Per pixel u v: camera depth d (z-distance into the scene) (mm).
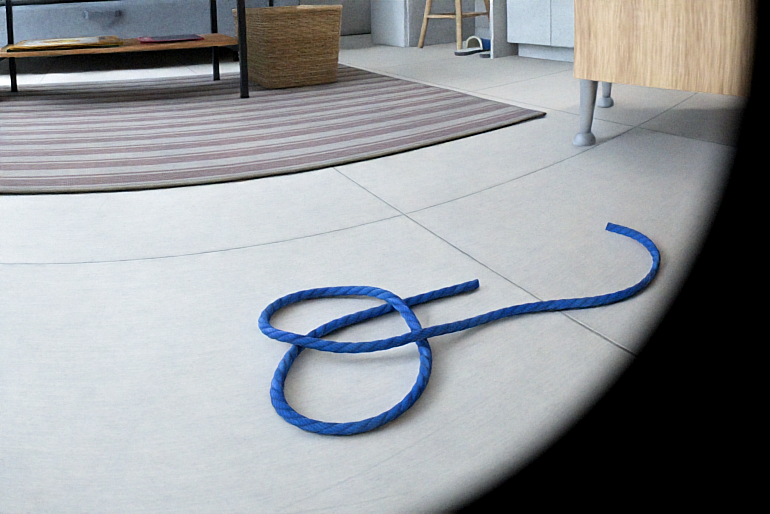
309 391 306
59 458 237
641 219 395
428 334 326
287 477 214
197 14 2328
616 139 682
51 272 531
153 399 312
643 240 341
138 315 443
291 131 1097
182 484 216
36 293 480
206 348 382
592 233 418
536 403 209
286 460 231
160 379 339
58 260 563
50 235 635
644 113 766
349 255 531
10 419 275
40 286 496
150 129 1197
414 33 2502
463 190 657
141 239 625
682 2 464
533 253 428
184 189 809
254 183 816
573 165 635
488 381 258
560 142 755
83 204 752
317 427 253
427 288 425
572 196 531
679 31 470
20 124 1270
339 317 407
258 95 1538
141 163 936
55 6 2243
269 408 292
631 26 569
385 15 2691
